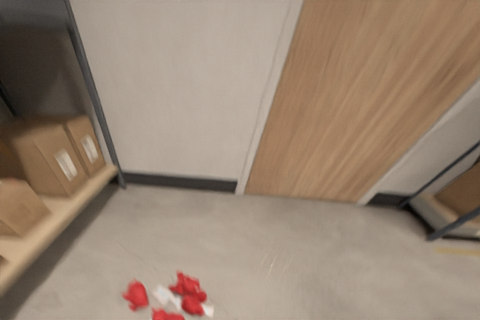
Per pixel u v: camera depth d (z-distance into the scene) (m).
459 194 0.979
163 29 0.726
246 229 1.059
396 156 0.998
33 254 0.688
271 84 0.814
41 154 0.724
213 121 0.962
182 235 1.011
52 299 0.743
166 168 1.211
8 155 0.738
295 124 0.932
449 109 0.818
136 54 0.792
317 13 0.655
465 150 0.938
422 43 0.682
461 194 0.972
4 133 0.742
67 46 0.796
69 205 0.871
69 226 1.033
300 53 0.737
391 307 0.762
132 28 0.733
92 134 0.989
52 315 0.700
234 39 0.726
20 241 0.710
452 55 0.697
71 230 1.012
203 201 1.234
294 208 1.211
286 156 1.064
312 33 0.693
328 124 0.917
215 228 1.057
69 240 0.961
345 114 0.877
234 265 0.884
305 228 1.080
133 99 0.924
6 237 0.718
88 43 0.781
